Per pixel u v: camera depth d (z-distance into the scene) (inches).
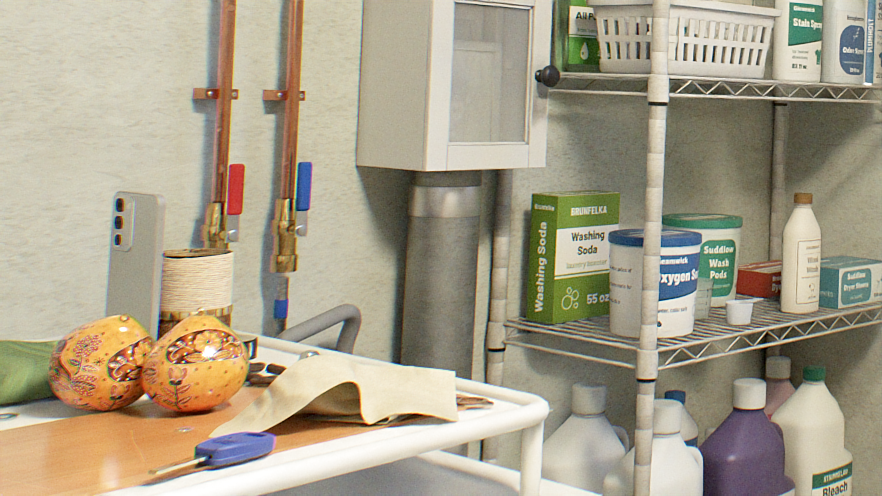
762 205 107.13
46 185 63.77
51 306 64.07
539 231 84.79
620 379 94.28
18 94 62.77
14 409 45.83
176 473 38.34
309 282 74.53
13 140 62.64
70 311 64.73
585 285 85.93
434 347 76.33
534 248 84.99
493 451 83.57
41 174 63.59
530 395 47.33
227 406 45.95
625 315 79.96
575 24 85.32
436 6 73.32
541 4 79.42
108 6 65.81
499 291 83.76
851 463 95.73
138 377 45.22
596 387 85.95
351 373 43.54
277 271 71.07
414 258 76.80
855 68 95.82
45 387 46.66
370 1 76.43
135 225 54.13
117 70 66.17
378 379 46.78
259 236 72.13
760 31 86.17
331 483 47.91
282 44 72.99
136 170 66.96
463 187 77.07
